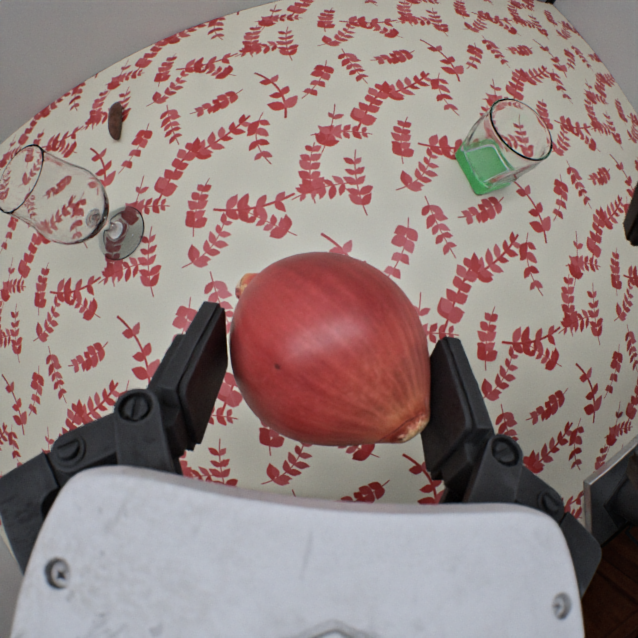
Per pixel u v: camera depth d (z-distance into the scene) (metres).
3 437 0.333
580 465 0.329
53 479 0.055
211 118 0.361
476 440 0.079
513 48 0.373
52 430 0.335
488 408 0.337
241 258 0.349
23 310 0.346
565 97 0.367
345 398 0.087
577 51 0.378
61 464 0.056
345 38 0.371
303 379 0.087
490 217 0.351
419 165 0.356
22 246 0.352
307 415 0.090
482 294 0.345
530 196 0.354
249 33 0.373
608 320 0.343
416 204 0.352
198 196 0.354
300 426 0.093
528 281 0.346
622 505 0.281
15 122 0.351
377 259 0.348
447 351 0.101
